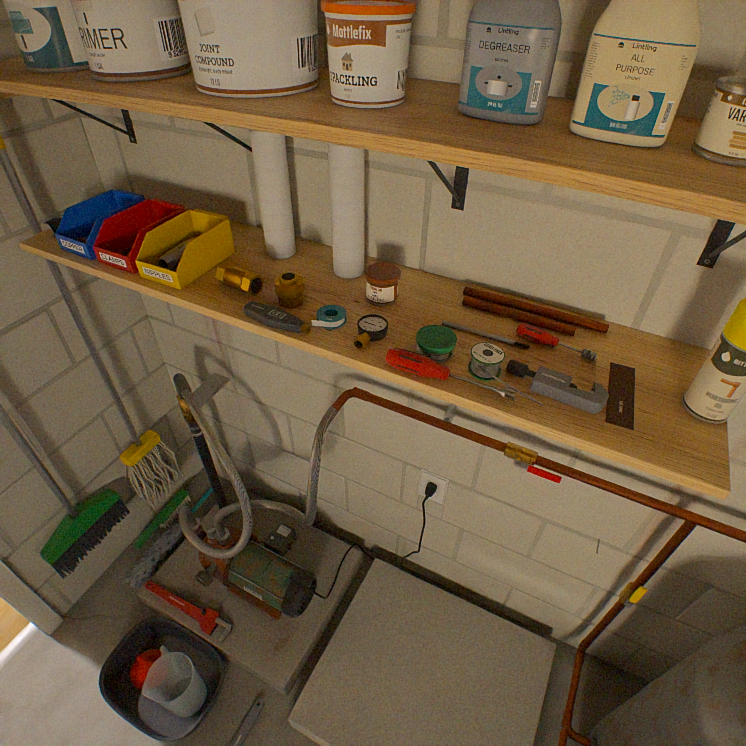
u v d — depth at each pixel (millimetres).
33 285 1190
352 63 572
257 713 1413
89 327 1376
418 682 1414
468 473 1289
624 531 1149
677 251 733
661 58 454
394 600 1597
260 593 1477
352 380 1278
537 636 1516
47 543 1435
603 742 1192
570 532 1242
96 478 1576
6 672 1479
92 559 1668
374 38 551
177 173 1121
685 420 676
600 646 1504
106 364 1472
